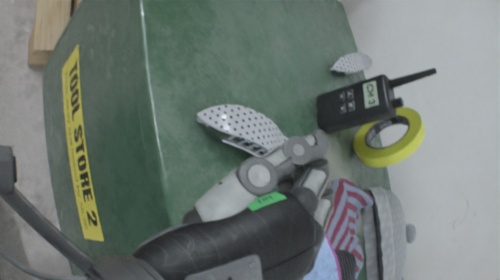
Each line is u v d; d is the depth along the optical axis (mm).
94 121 403
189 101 321
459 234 619
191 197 299
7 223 584
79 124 446
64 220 572
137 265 138
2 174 101
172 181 288
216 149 334
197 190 306
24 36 684
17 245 589
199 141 320
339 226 421
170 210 282
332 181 451
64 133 510
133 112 326
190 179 303
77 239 521
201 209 169
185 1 342
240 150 358
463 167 612
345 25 659
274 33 453
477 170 590
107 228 405
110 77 362
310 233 181
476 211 592
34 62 684
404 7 664
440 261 649
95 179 416
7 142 623
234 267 156
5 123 625
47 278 114
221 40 371
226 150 343
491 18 530
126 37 331
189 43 335
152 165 292
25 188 640
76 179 478
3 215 580
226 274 154
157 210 293
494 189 563
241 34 400
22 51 677
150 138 290
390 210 569
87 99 419
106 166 384
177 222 282
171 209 282
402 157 470
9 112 637
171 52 315
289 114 437
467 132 601
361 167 562
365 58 599
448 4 593
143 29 296
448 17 598
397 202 617
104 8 375
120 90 344
